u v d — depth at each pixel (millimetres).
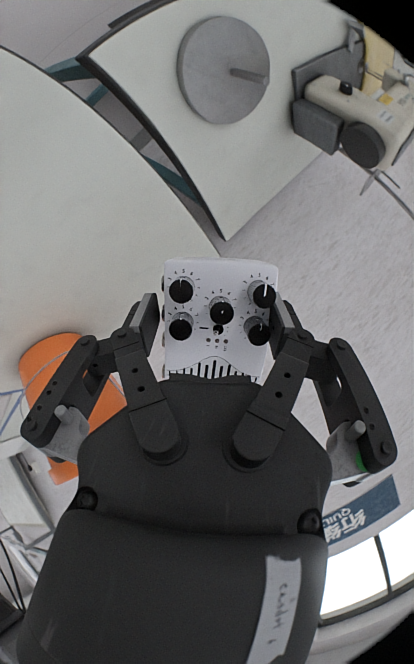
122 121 691
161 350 761
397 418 342
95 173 213
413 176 217
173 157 270
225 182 367
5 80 70
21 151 142
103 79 127
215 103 185
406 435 312
